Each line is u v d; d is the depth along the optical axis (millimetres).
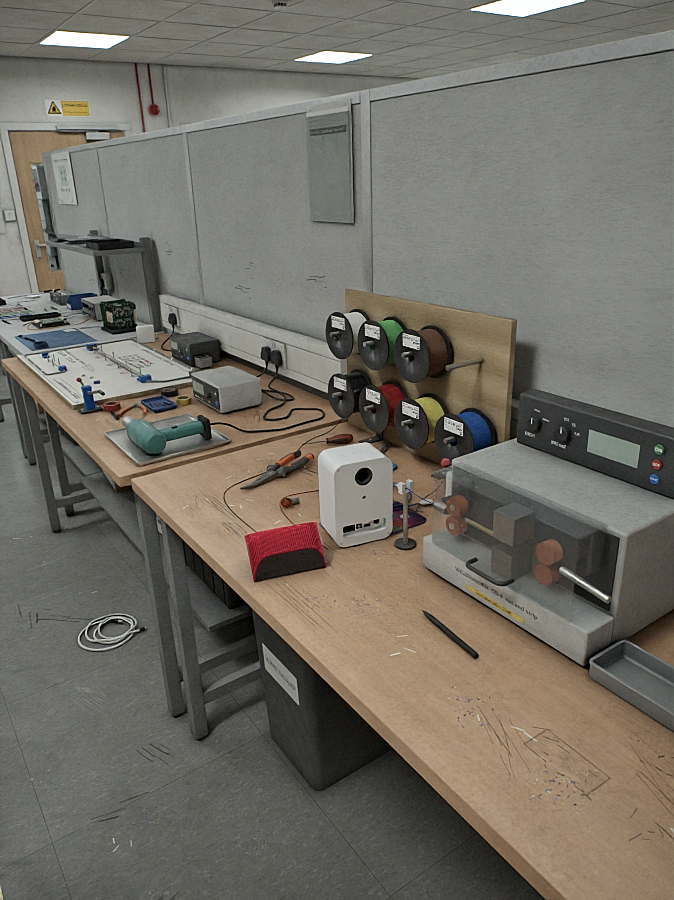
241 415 2165
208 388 2204
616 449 1125
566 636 1025
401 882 1607
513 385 1608
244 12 4705
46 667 2367
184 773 1924
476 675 1017
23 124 6157
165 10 4566
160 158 2979
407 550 1359
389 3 4602
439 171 1640
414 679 1013
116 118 6588
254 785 1878
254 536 1276
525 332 1541
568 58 1293
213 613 2203
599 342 1389
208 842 1721
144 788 1881
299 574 1291
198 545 1411
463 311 1549
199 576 2392
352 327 1806
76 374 2633
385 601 1200
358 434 1973
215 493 1636
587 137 1304
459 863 1646
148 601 2718
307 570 1303
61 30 5044
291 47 6045
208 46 5863
